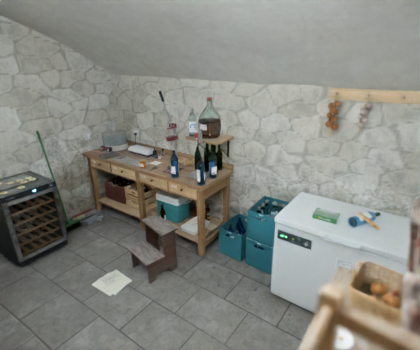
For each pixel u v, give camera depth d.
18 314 2.726
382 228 2.386
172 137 3.350
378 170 2.630
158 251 3.109
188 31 2.399
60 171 3.959
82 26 2.876
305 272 2.560
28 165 3.631
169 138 3.301
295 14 1.805
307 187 3.051
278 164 3.166
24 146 3.551
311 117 2.815
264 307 2.757
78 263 3.342
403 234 2.310
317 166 2.925
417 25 1.689
